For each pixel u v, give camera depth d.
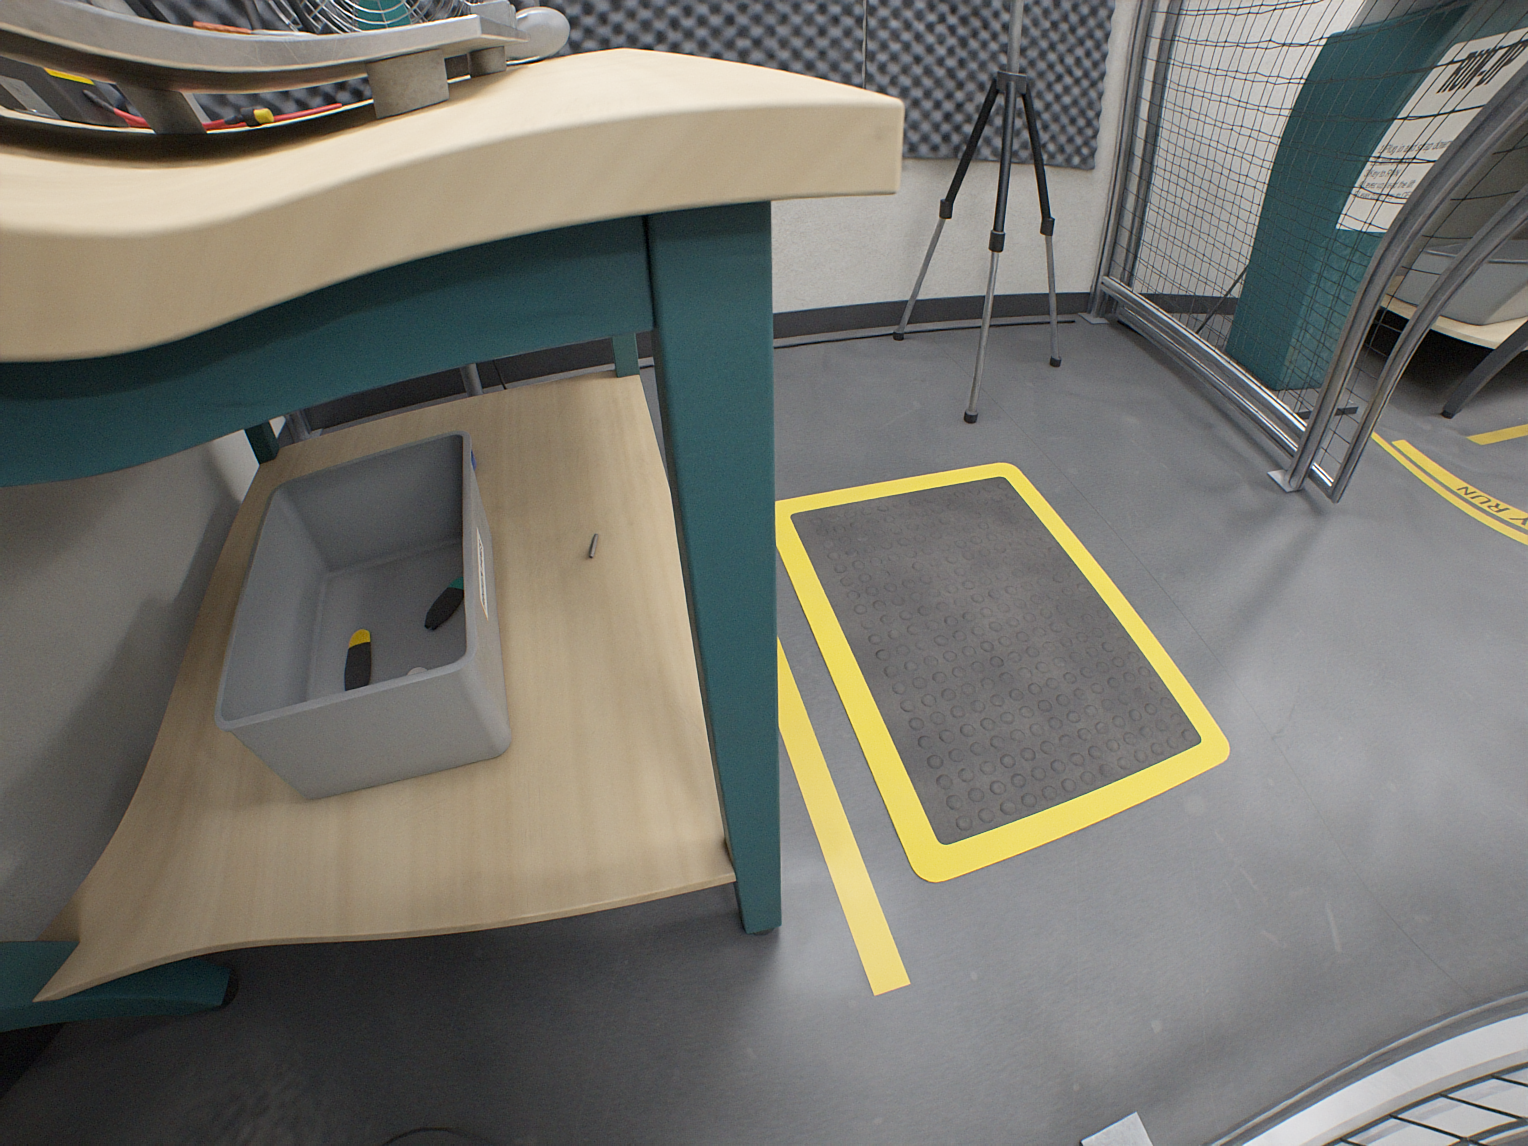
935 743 0.863
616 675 0.697
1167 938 0.656
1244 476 1.297
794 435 1.360
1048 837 0.764
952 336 1.696
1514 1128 0.381
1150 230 1.698
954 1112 0.541
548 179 0.152
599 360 1.575
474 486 0.757
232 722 0.460
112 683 0.666
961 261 1.650
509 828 0.572
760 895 0.597
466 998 0.619
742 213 0.202
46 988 0.429
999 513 1.186
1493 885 0.647
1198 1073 0.531
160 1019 0.555
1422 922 0.617
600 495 0.906
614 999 0.636
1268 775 0.798
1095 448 1.345
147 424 0.178
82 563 0.653
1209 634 0.987
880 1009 0.632
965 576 1.076
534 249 0.195
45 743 0.577
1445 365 1.946
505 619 0.750
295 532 0.729
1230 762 0.820
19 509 0.599
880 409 1.432
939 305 1.722
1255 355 1.570
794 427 1.381
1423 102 1.040
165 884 0.483
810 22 1.136
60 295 0.125
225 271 0.134
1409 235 0.844
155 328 0.135
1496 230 0.793
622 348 1.099
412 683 0.503
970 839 0.767
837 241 1.534
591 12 1.012
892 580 1.070
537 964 0.658
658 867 0.552
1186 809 0.777
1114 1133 0.497
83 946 0.446
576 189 0.157
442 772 0.609
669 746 0.638
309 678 0.673
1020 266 1.700
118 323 0.131
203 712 0.633
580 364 1.567
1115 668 0.941
